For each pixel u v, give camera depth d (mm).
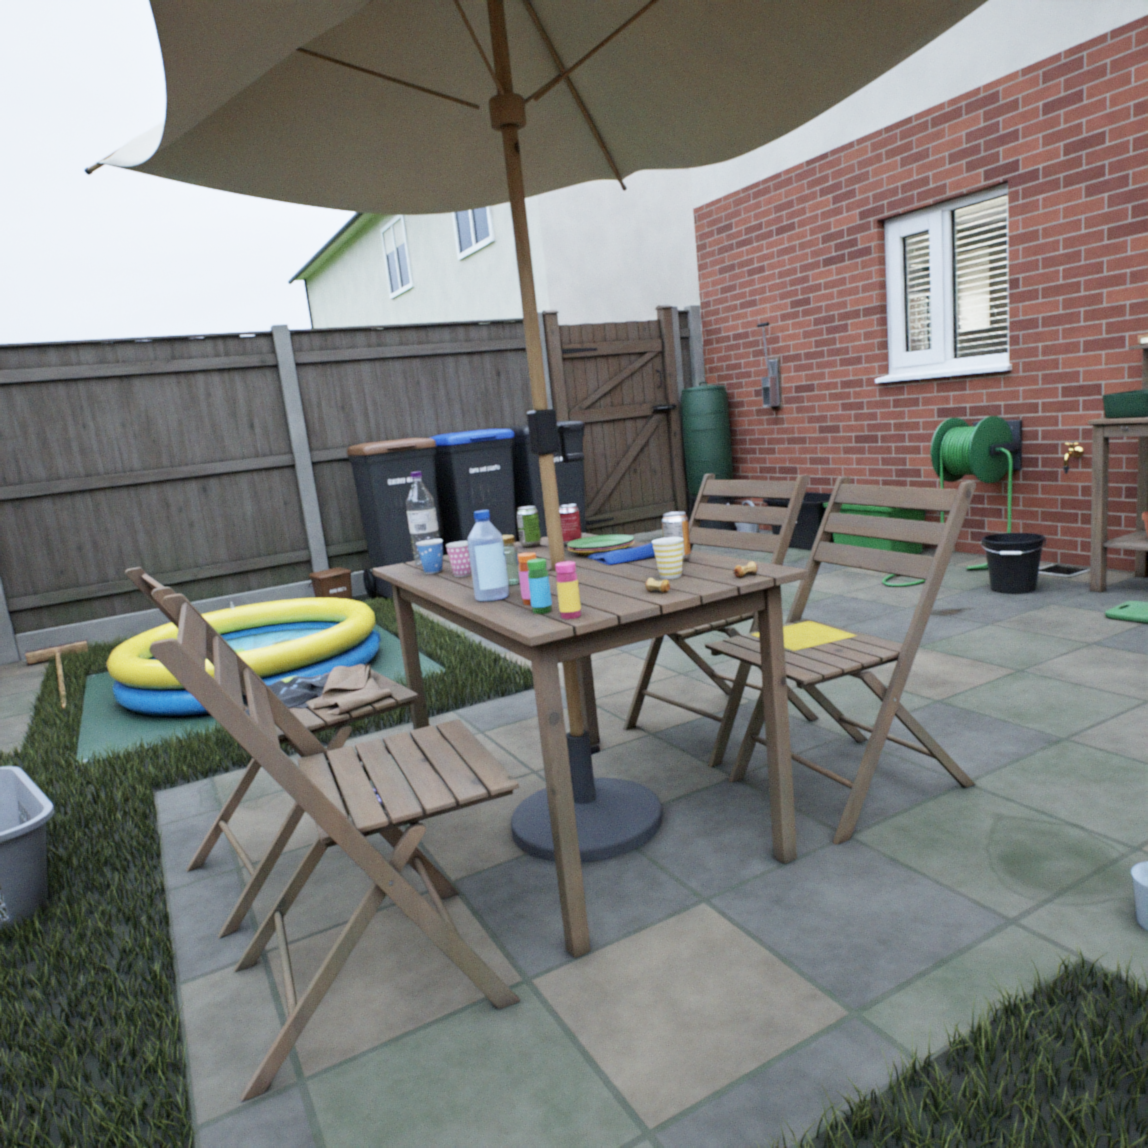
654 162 2807
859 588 4611
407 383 5947
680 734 2881
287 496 5651
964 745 2569
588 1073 1460
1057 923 1718
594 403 6614
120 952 1943
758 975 1658
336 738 2086
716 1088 1400
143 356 5146
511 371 6313
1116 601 3872
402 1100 1445
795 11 1893
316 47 2108
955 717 2781
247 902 2002
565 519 2506
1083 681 2969
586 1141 1326
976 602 4098
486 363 6211
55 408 4961
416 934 1910
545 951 1802
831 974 1640
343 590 5546
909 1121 1258
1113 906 1752
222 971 1851
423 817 1562
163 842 2491
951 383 5065
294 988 1605
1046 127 4310
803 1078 1402
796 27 1923
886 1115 1316
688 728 2926
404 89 2245
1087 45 4072
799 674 2042
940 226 4992
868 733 2729
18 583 4980
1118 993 1515
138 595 5294
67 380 4973
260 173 2376
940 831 2106
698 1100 1381
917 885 1894
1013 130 4459
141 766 3025
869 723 2806
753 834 2186
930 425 5249
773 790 2017
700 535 2981
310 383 5633
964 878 1903
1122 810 2114
